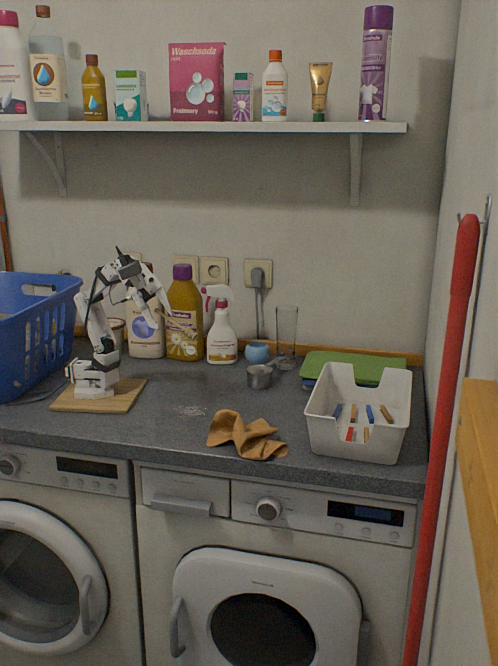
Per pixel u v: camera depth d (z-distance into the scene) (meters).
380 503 1.178
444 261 1.266
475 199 0.838
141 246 1.783
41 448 1.366
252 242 1.699
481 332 0.686
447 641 0.755
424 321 1.654
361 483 1.135
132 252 1.796
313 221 1.639
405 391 1.360
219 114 1.427
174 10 1.552
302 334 1.751
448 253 1.187
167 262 1.780
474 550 0.439
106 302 1.871
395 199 1.570
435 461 0.814
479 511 0.432
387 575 1.232
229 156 1.637
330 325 1.722
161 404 1.410
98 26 1.610
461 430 0.563
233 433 1.208
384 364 1.535
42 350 1.505
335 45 1.489
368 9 1.280
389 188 1.565
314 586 1.233
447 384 0.775
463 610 0.652
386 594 1.247
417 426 1.311
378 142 1.536
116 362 1.401
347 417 1.344
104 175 1.740
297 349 1.704
